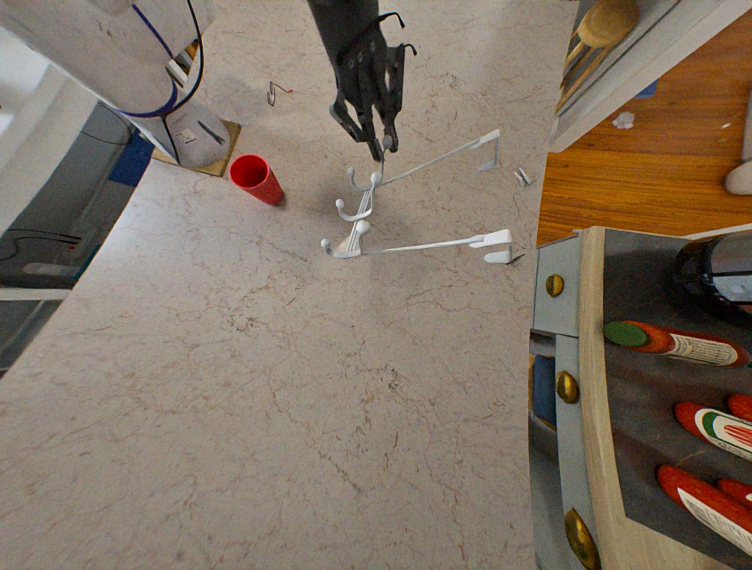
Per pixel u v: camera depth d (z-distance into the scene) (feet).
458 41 2.133
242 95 1.989
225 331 1.561
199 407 1.464
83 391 1.491
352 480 1.383
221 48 2.076
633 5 4.116
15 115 2.450
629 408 1.644
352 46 0.690
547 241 4.885
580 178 5.212
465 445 1.426
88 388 1.494
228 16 2.142
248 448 1.416
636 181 5.183
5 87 2.503
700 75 5.684
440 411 1.463
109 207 4.347
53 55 1.191
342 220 1.754
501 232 0.596
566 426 1.870
